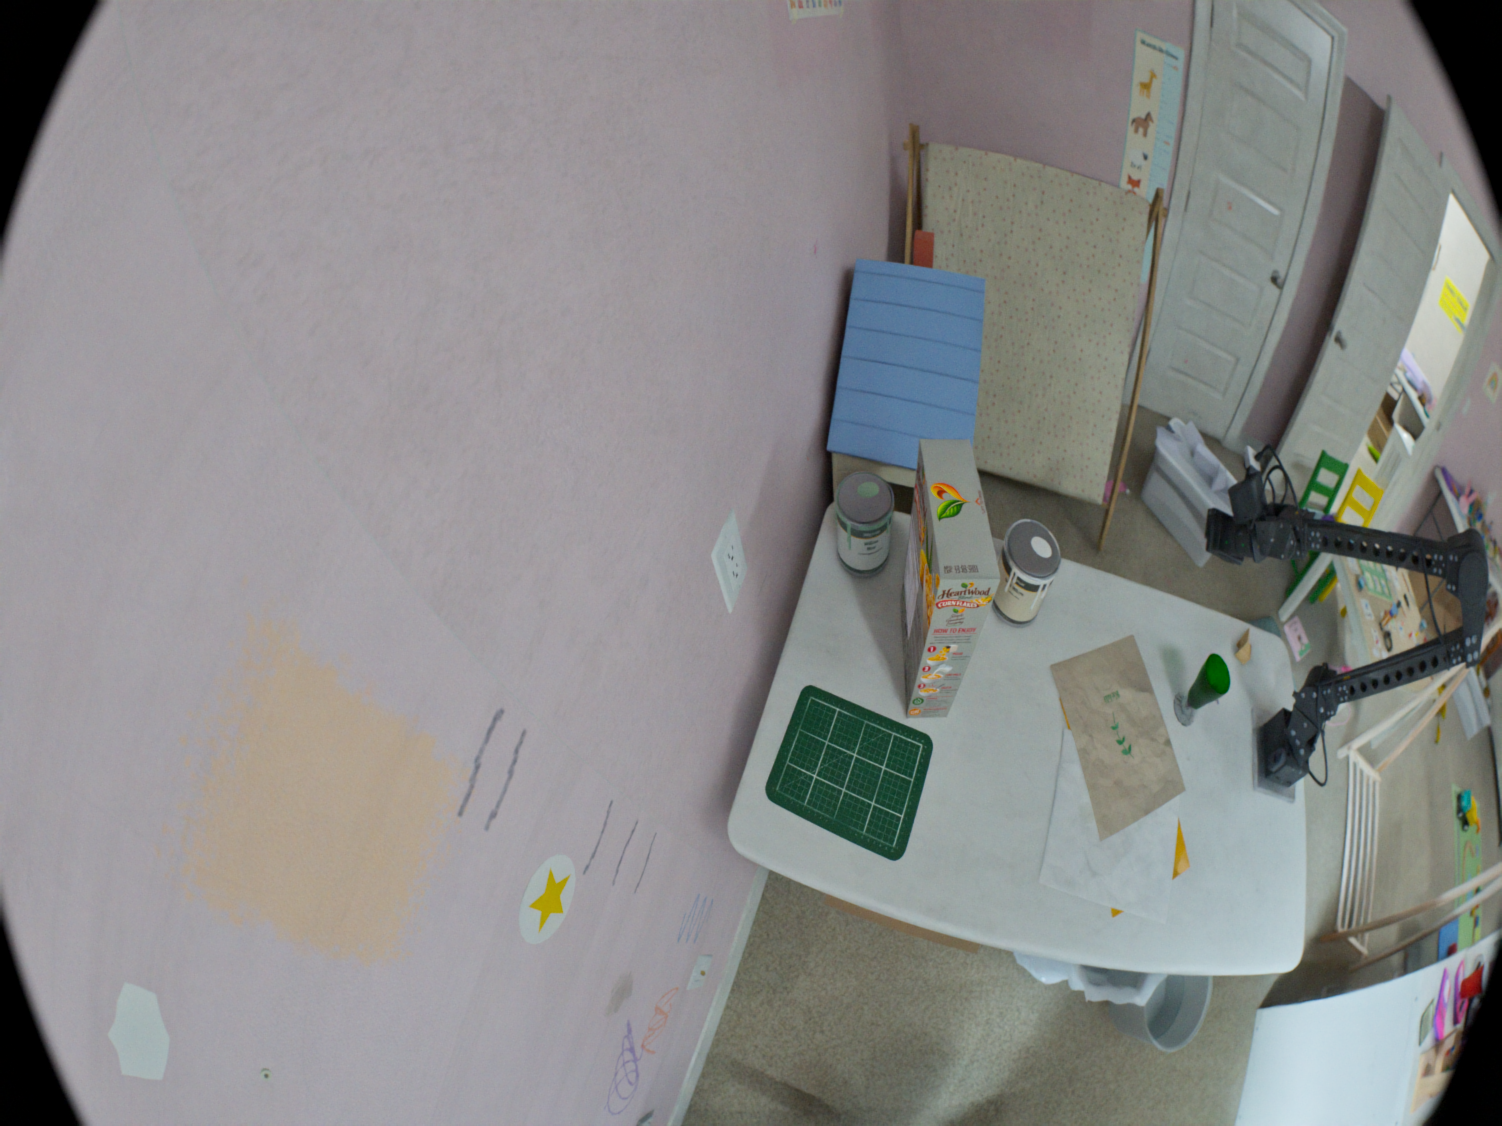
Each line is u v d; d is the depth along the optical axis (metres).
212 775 0.102
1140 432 1.854
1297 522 0.370
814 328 0.853
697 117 0.376
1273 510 0.443
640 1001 0.609
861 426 0.922
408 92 0.137
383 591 0.204
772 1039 1.053
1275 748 0.449
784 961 1.163
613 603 0.423
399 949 0.215
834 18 0.649
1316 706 0.341
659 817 0.585
